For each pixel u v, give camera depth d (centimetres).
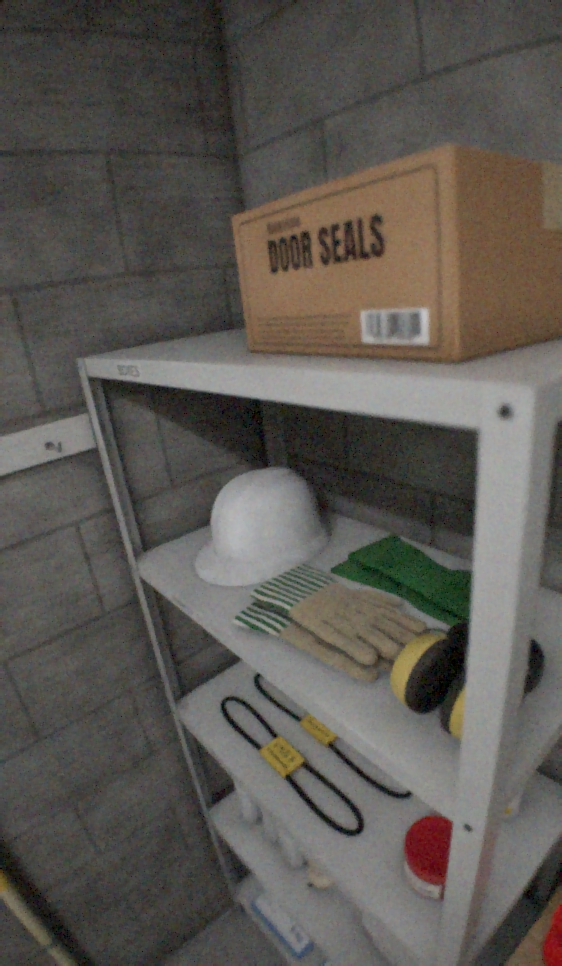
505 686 34.3
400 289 36.2
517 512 29.2
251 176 90.4
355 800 84.8
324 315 43.7
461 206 30.8
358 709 55.8
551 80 48.8
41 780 95.7
